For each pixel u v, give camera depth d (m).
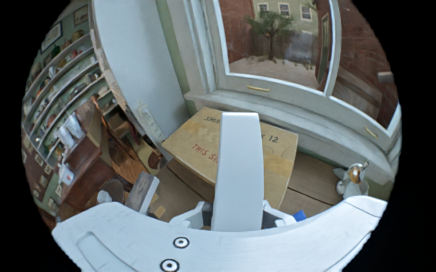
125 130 1.691
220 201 0.063
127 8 0.180
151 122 0.494
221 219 0.057
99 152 0.323
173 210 0.265
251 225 0.052
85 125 0.295
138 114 0.455
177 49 0.410
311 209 0.179
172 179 0.344
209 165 0.246
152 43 0.366
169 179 0.346
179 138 0.328
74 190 0.206
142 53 0.356
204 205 0.084
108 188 0.344
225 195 0.065
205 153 0.273
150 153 1.260
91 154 0.322
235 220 0.055
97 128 0.448
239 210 0.058
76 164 0.252
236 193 0.064
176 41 0.379
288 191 0.244
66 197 0.144
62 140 0.197
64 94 0.660
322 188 0.205
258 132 0.082
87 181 0.281
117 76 0.315
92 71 1.004
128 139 1.575
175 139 0.328
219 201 0.063
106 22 0.156
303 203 0.202
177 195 0.301
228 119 0.092
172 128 0.652
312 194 0.208
